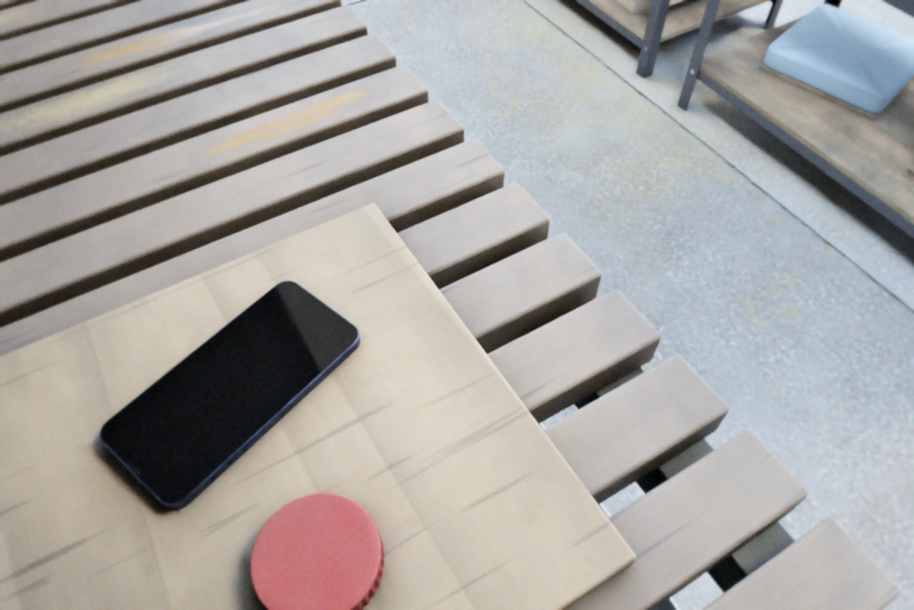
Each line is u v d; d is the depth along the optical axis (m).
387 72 0.617
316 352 0.411
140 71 0.624
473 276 0.471
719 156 1.821
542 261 0.478
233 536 0.352
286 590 0.322
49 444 0.384
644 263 1.592
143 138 0.566
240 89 0.605
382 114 0.593
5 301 0.463
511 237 0.495
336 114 0.581
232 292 0.450
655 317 1.497
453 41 2.161
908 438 1.314
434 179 0.531
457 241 0.491
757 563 0.381
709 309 1.509
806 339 1.457
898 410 1.351
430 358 0.417
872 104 1.646
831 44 1.759
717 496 0.374
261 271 0.460
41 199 0.523
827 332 1.467
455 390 0.403
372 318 0.435
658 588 0.345
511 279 0.469
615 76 2.038
